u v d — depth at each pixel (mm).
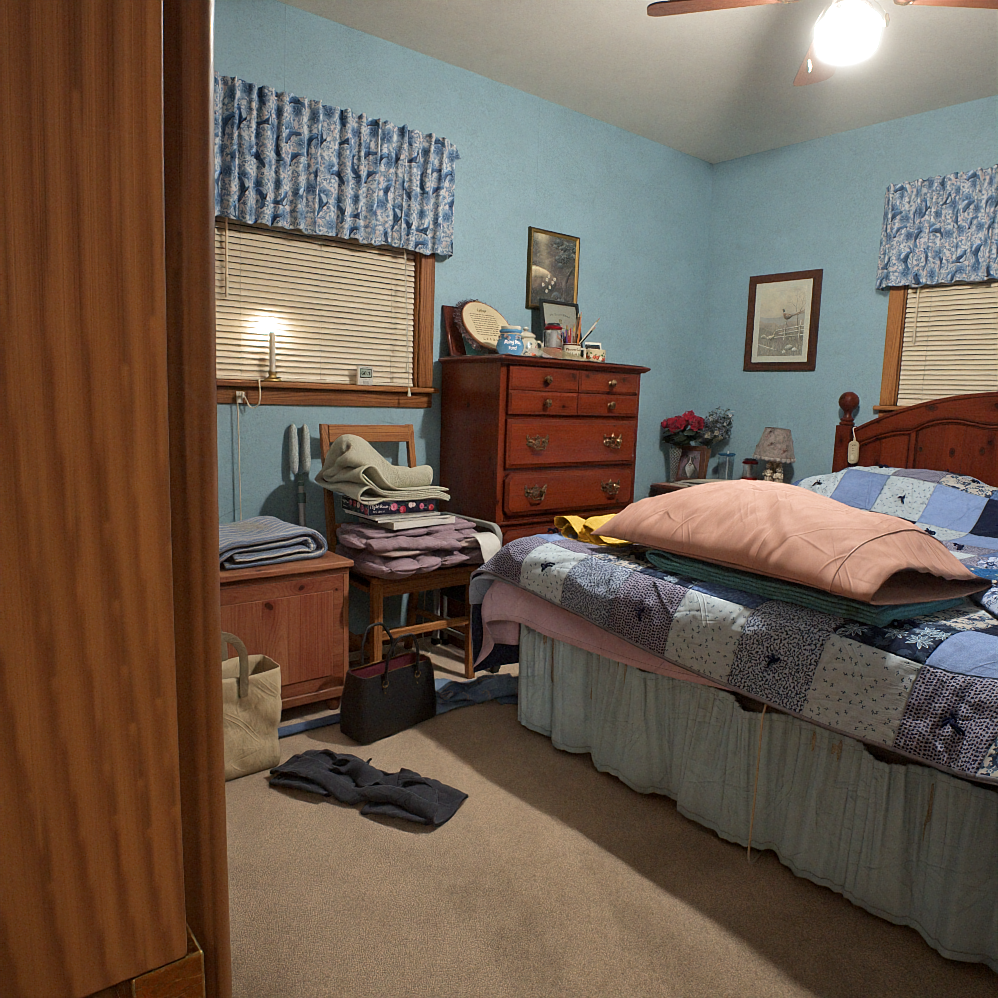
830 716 1490
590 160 3617
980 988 1363
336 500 2987
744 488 1993
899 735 1379
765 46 2798
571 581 2092
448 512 3115
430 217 3020
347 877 1646
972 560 2251
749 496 1917
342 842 1776
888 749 1387
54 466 114
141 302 119
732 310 4177
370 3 2592
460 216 3186
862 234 3590
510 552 2311
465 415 3084
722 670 1699
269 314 2738
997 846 1359
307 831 1815
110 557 121
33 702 116
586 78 3153
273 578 2314
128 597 124
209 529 151
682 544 1929
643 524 2075
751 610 1698
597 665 2154
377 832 1824
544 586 2178
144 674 127
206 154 142
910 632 1478
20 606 114
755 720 1709
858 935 1505
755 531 1759
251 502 2767
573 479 3191
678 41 2792
